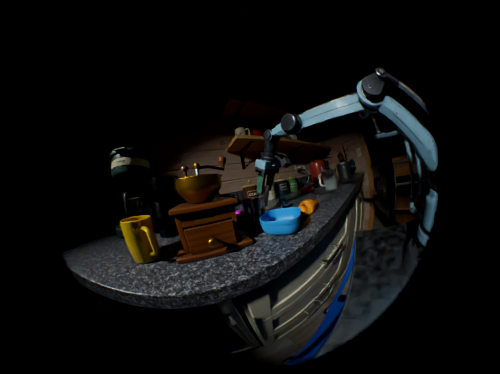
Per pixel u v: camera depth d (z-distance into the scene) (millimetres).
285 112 869
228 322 105
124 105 466
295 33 420
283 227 204
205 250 178
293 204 469
